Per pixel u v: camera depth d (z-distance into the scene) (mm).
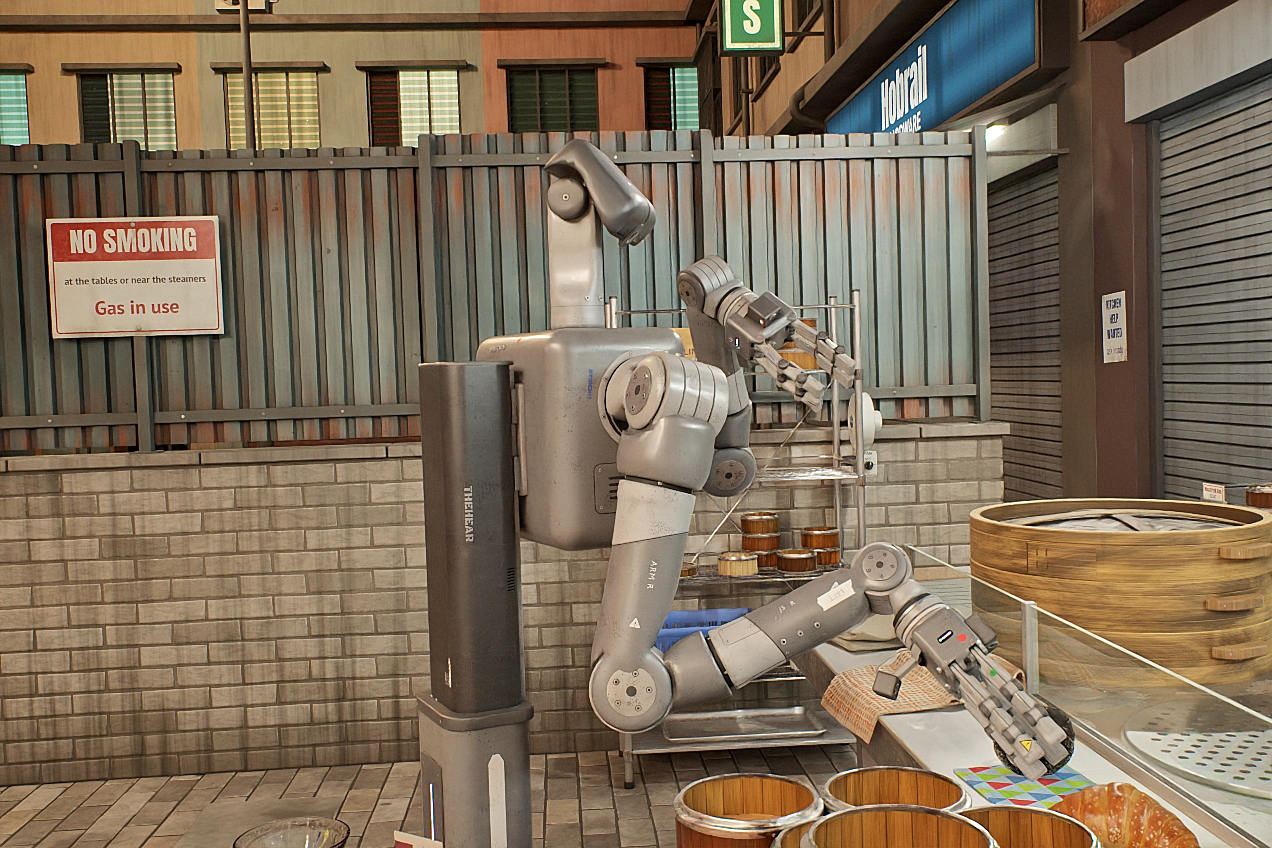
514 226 4301
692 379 1376
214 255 4174
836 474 4009
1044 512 2174
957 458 4342
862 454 3906
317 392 4277
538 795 3867
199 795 3986
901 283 4411
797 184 4387
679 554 1384
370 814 3759
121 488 4136
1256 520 1936
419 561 4217
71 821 3795
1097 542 1769
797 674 4332
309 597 4194
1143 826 1159
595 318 1578
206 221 4167
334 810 3794
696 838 1037
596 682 1355
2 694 4136
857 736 1777
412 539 4212
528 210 4302
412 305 4288
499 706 1496
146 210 4211
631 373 1430
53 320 4145
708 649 1361
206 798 3955
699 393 1376
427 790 1543
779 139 4357
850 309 4416
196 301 4176
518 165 4287
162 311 4169
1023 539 1846
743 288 1726
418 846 1046
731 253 4361
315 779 4101
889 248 4402
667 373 1367
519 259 4329
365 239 4281
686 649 1366
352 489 4191
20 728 4143
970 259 4447
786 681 4327
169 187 4213
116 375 4224
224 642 4184
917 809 879
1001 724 1233
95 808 3903
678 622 4192
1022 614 1702
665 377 1369
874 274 4416
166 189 4213
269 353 4281
